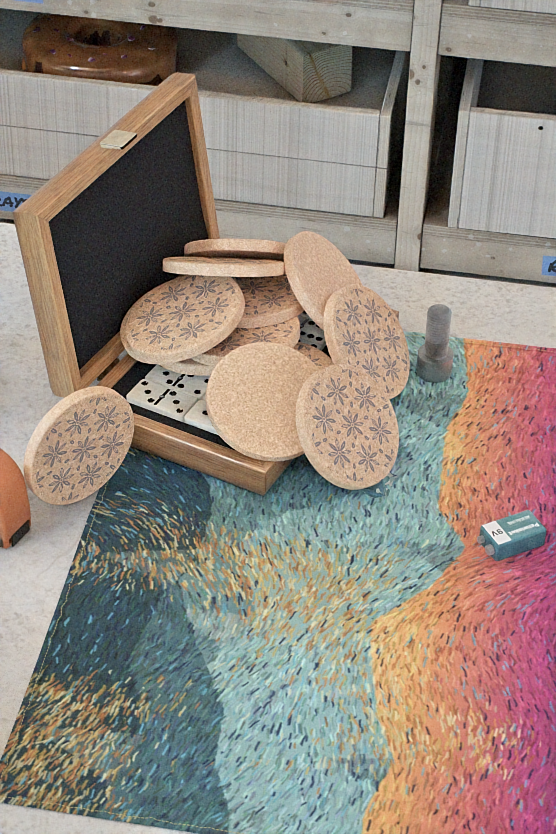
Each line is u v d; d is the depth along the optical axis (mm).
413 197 3016
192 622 1468
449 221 3034
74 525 1546
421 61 2870
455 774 1364
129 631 1459
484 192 2993
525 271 3071
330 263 1689
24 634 1456
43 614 1472
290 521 1554
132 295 1667
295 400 1577
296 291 1635
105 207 1604
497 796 1350
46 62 3068
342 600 1489
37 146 3078
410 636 1462
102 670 1429
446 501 1576
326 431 1557
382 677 1430
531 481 1597
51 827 1322
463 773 1365
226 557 1521
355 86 3144
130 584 1496
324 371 1572
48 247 1533
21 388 1673
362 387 1594
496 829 1329
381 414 1600
